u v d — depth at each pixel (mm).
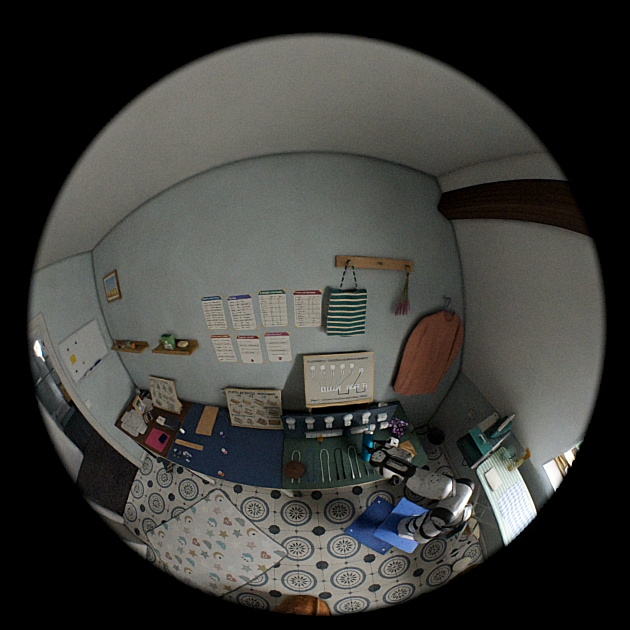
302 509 883
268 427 1073
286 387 1138
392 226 726
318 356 987
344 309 850
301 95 157
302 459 859
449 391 1367
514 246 331
